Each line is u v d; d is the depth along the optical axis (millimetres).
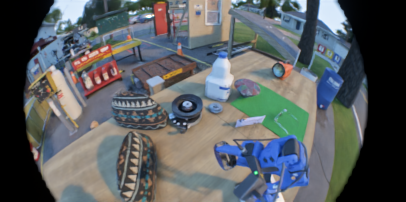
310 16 2587
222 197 339
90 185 308
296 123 561
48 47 5111
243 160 208
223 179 392
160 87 841
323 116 1670
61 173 284
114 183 348
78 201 222
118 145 489
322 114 1715
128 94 467
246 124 559
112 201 286
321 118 1638
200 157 467
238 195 133
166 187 369
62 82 1220
